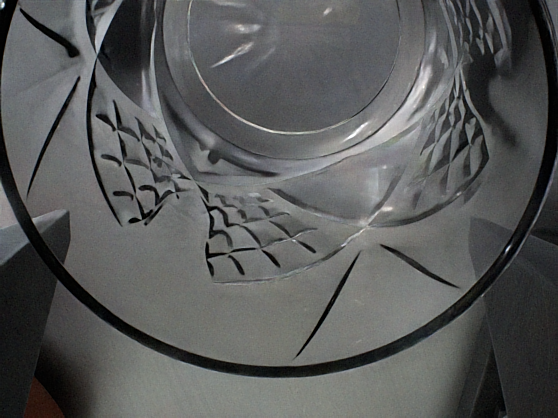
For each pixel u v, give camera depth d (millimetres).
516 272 112
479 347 222
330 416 241
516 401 109
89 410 246
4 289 104
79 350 237
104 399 244
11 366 106
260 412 242
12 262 108
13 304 108
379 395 236
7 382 104
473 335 226
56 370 241
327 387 236
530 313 105
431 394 235
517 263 112
